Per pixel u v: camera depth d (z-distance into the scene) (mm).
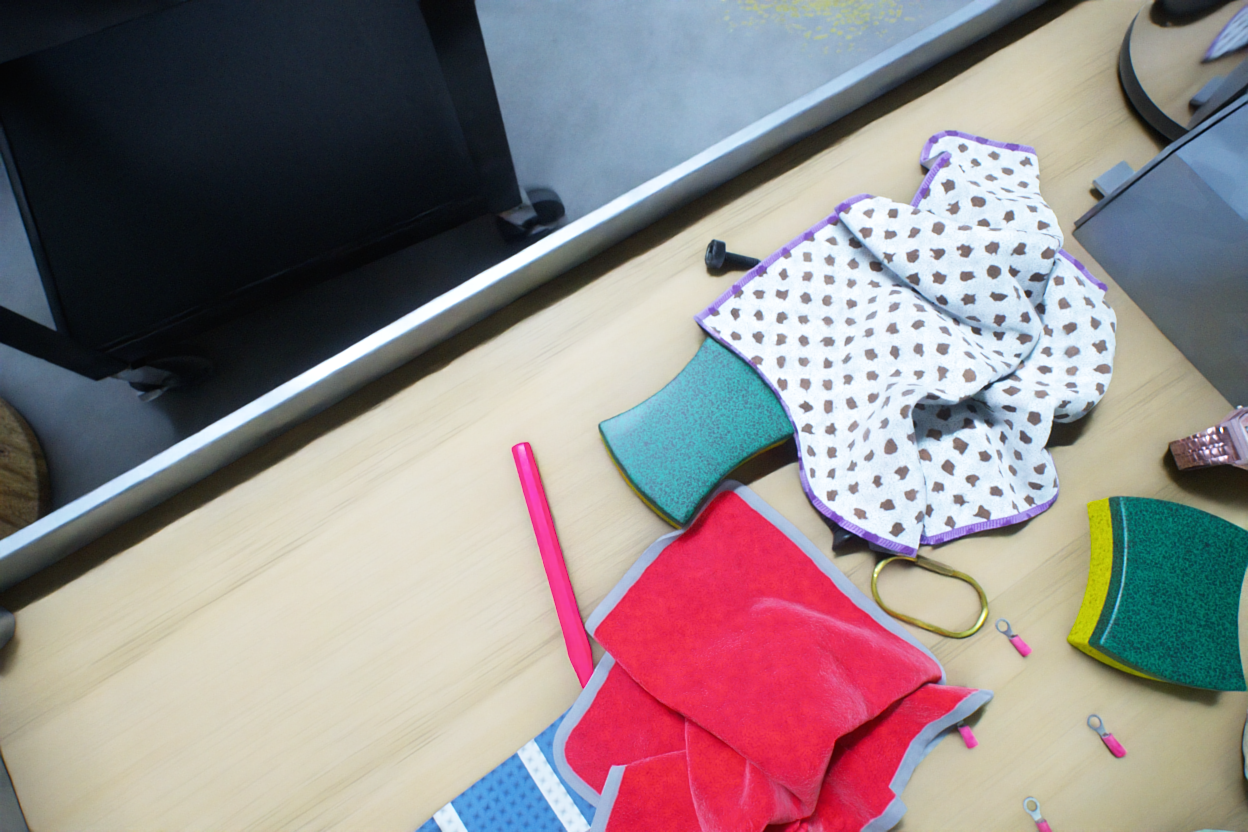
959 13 438
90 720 364
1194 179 359
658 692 349
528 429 405
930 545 391
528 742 364
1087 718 369
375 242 1010
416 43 1096
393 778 359
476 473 398
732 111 1299
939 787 360
